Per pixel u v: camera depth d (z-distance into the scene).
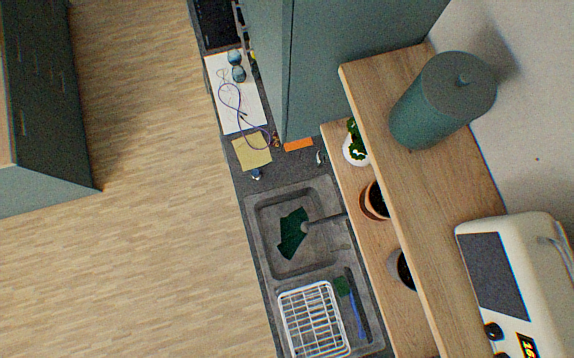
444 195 0.596
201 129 2.689
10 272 2.404
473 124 0.618
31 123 1.931
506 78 0.514
